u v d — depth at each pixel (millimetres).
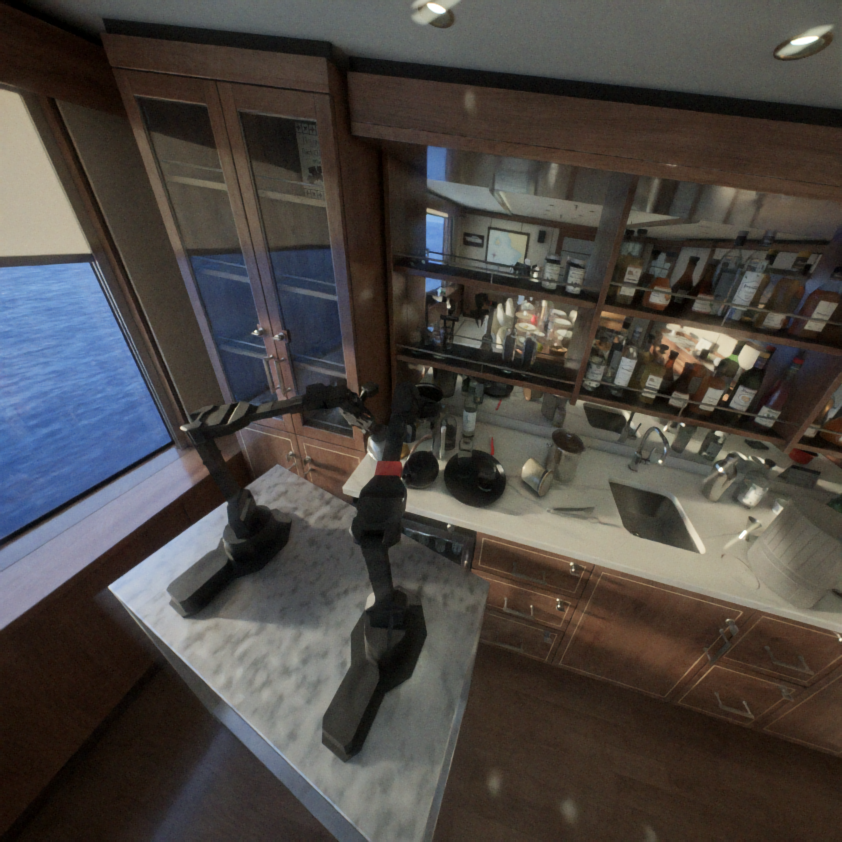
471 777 1103
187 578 727
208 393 1406
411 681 663
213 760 1053
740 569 1004
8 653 795
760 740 1306
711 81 614
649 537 1267
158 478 1221
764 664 1057
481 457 1299
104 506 1088
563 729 1247
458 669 693
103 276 1024
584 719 1282
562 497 1170
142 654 1127
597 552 981
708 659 1105
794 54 504
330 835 960
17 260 846
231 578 779
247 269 984
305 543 895
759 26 458
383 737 587
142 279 1096
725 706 1152
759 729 1237
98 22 803
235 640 680
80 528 1011
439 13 563
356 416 882
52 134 873
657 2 446
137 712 1121
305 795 940
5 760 819
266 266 966
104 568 973
